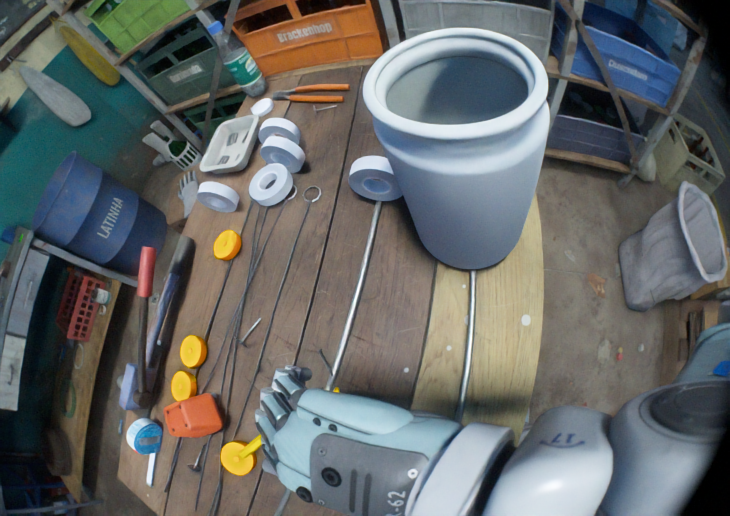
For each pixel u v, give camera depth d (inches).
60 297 62.09
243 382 13.47
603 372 18.96
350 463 2.51
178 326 16.77
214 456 12.23
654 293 13.01
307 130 18.81
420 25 23.84
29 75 40.11
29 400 48.63
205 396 12.55
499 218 6.55
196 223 19.78
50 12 36.00
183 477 12.24
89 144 65.17
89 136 64.53
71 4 23.16
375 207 13.73
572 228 29.25
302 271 14.65
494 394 8.38
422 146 5.80
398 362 10.85
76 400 49.77
